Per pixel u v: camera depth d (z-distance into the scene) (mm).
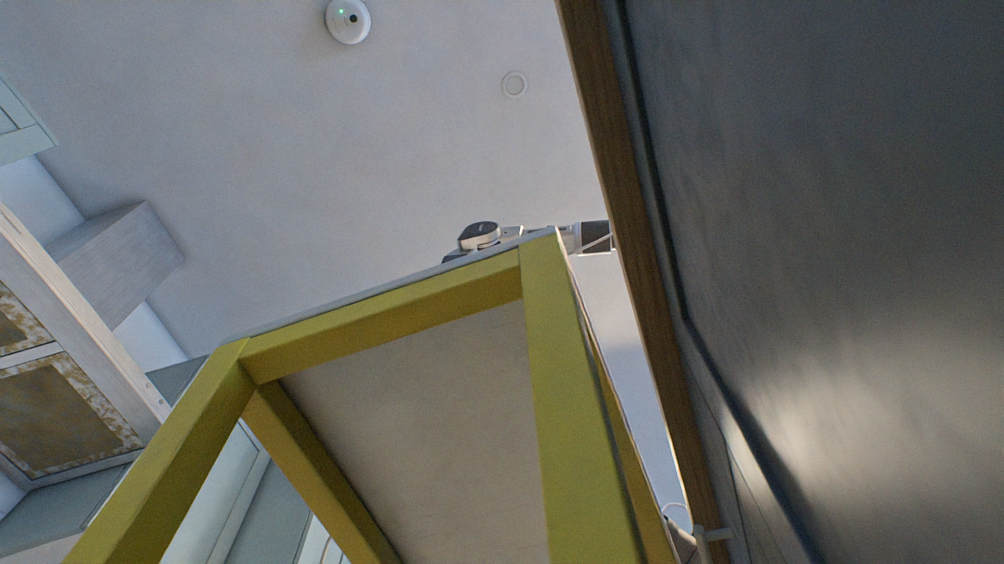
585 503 282
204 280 2351
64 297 1472
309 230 2239
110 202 2199
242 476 2163
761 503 408
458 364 615
